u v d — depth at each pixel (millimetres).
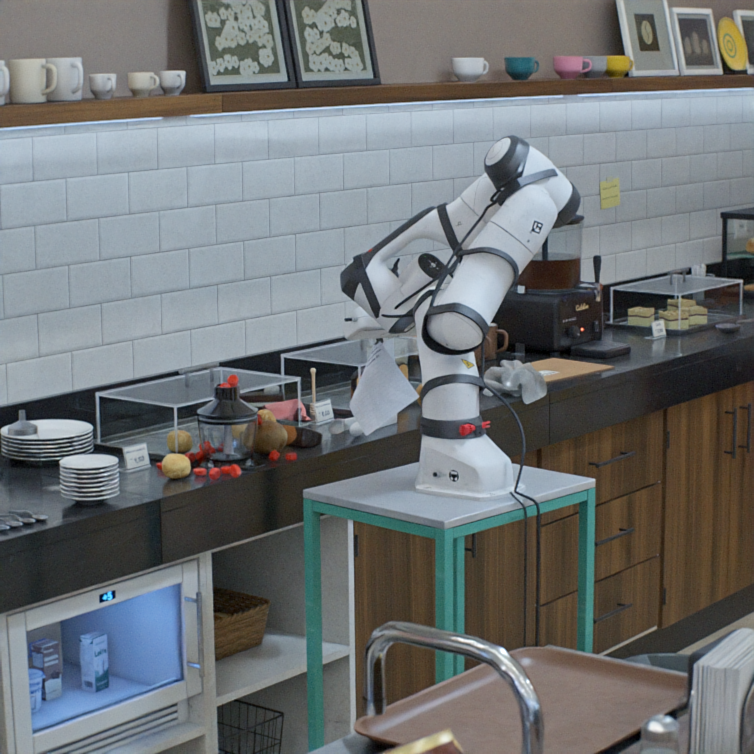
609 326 5864
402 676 4505
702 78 6217
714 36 6482
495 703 2620
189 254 4694
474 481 3689
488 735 2497
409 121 5332
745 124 6911
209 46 4540
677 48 6272
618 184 6235
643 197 6375
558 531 4983
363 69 4985
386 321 3936
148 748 3843
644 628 5403
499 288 3697
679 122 6523
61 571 3565
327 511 3734
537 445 4805
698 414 5525
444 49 5427
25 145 4239
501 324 5435
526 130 5791
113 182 4466
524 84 5404
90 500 3682
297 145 4969
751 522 5873
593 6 6025
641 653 5485
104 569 3654
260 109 4545
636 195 6338
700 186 6681
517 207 3704
